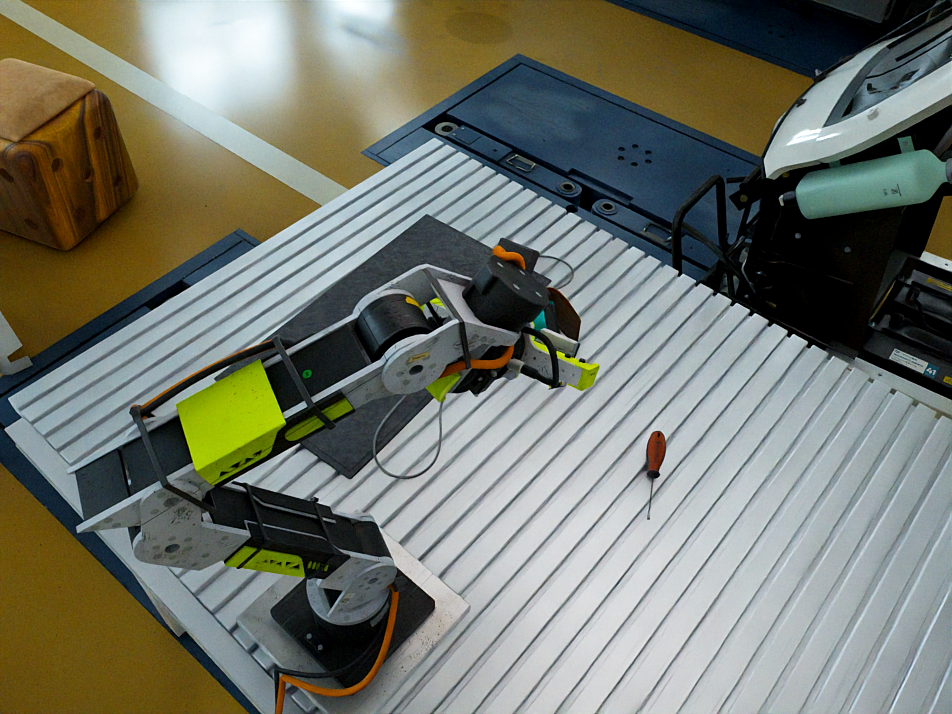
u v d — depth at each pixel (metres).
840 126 1.617
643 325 1.313
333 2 3.889
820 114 1.713
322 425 0.610
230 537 0.672
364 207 1.489
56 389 1.183
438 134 3.209
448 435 1.168
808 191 1.694
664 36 3.779
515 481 1.106
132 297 2.521
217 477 0.596
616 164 3.084
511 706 0.908
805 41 3.792
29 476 2.080
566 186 3.010
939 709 0.923
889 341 2.041
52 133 2.405
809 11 4.124
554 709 0.907
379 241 1.427
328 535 0.780
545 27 3.797
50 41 3.544
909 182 1.543
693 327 1.314
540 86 3.442
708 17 3.920
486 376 0.659
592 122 3.271
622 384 1.228
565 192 2.968
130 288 2.548
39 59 3.444
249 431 0.590
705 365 1.275
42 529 1.983
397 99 3.336
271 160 3.022
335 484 1.092
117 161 2.683
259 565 0.715
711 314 1.335
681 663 0.947
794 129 1.737
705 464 1.135
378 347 0.606
